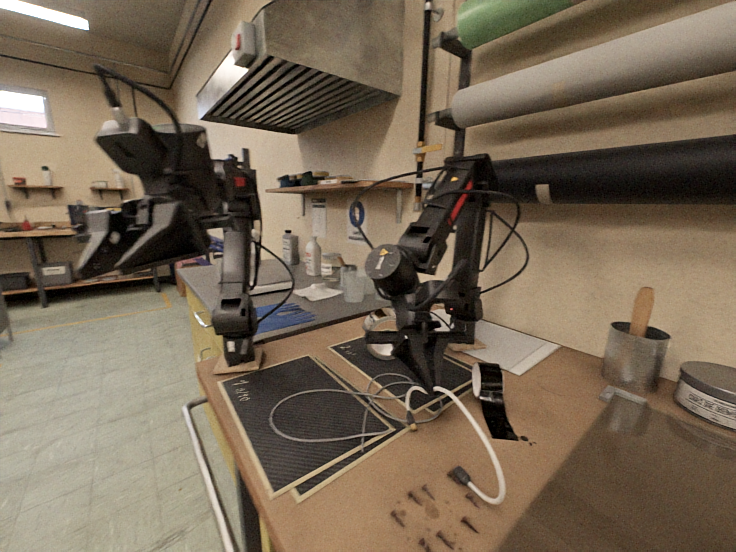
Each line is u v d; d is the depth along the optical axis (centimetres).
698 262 57.4
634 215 63.6
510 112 68.9
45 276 367.0
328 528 32.9
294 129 171.0
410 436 46.1
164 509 125.8
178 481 138.4
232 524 120.2
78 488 134.5
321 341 77.5
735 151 43.3
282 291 120.9
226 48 243.0
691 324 59.2
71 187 397.7
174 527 118.8
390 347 71.2
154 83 429.5
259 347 73.9
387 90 103.9
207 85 123.5
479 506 35.5
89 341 275.4
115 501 128.9
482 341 77.6
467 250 68.0
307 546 31.2
